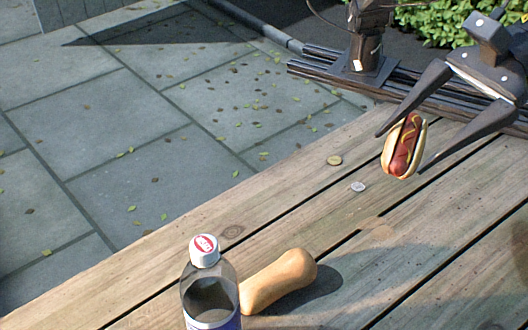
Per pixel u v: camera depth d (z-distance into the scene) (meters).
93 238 1.921
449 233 0.924
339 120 2.390
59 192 2.098
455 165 1.062
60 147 2.302
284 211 0.971
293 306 0.824
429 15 2.702
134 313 0.823
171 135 2.343
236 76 2.680
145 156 2.243
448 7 2.623
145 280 0.867
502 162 1.052
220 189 2.085
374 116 1.173
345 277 0.861
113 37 3.003
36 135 2.366
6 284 1.789
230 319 0.681
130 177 2.150
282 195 1.000
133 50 2.891
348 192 1.001
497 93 0.684
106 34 3.027
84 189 2.107
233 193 1.008
